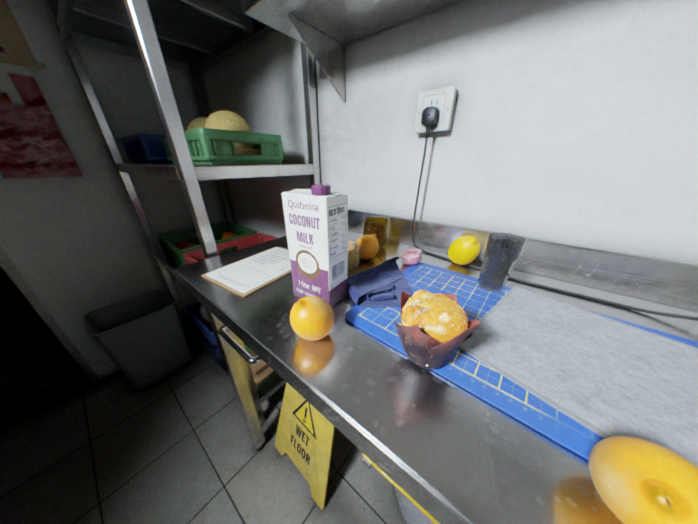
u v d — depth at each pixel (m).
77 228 0.994
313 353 0.302
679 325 0.353
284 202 0.354
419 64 0.537
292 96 0.814
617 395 0.240
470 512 0.165
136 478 0.829
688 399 0.236
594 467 0.163
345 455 0.894
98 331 1.075
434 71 0.524
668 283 0.394
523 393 0.245
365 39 0.594
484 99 0.485
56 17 0.784
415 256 0.531
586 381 0.255
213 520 0.732
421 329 0.241
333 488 0.804
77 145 0.931
